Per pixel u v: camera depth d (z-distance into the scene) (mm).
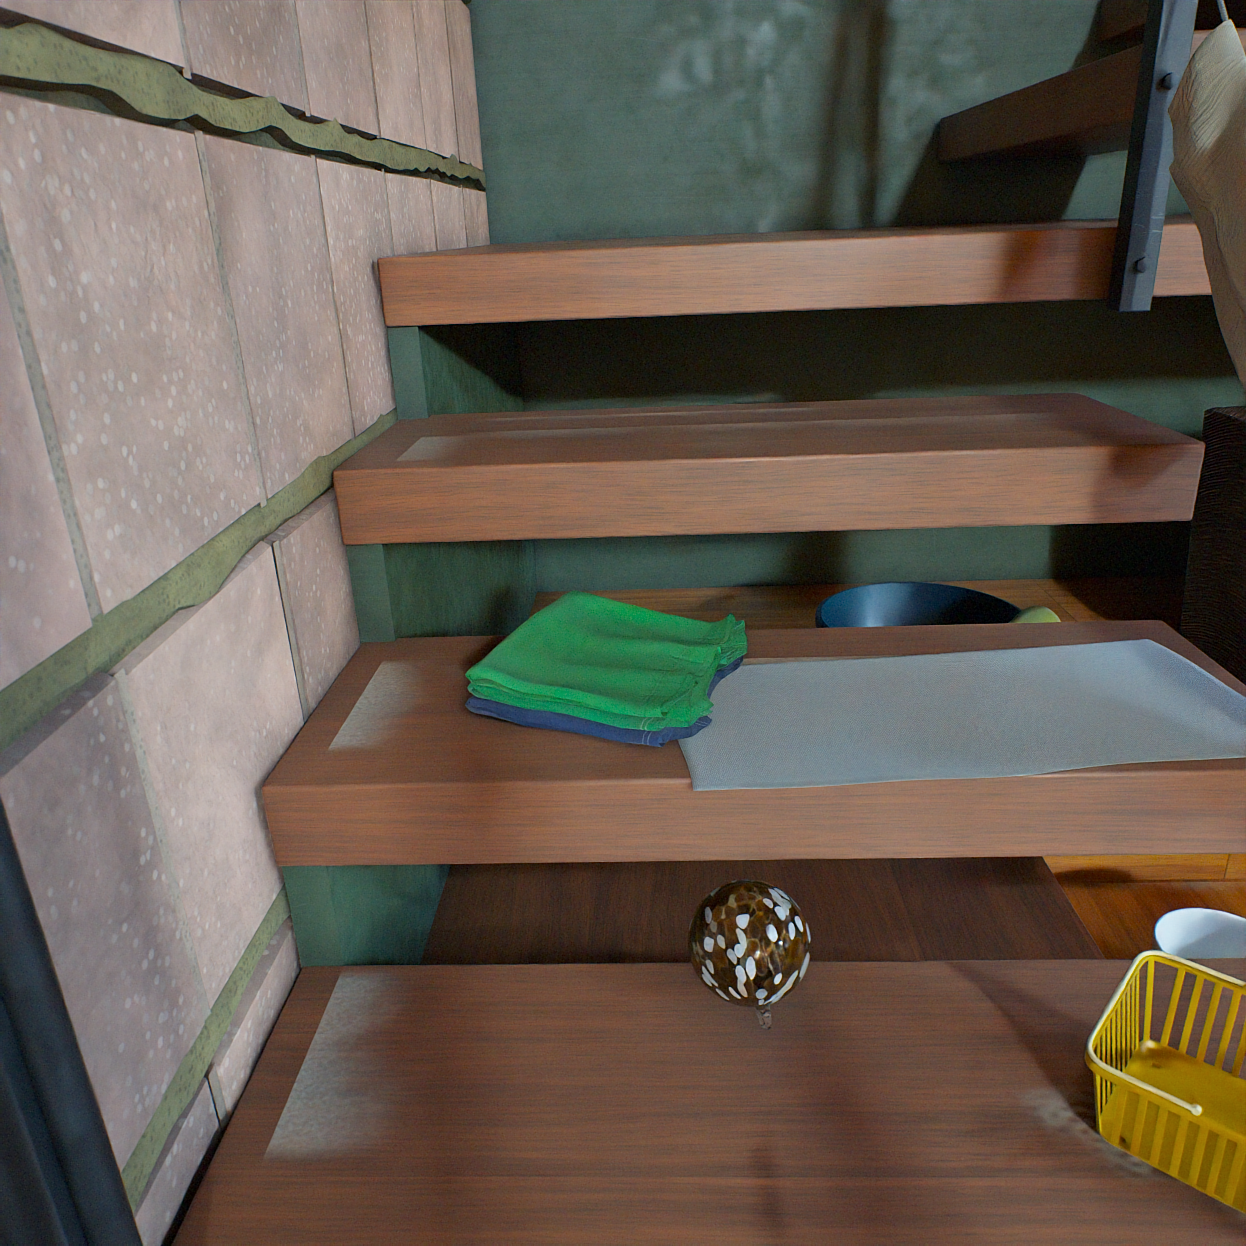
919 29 1848
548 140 1940
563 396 2126
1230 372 2060
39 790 529
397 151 1292
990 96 1885
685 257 1152
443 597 1308
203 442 725
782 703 888
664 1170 673
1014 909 1185
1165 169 1068
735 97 1901
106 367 601
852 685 916
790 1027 787
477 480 985
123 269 622
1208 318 2022
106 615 592
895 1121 702
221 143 770
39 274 536
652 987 835
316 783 795
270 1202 662
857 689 908
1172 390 2078
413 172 1413
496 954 1148
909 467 965
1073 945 1123
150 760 644
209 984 717
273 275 869
